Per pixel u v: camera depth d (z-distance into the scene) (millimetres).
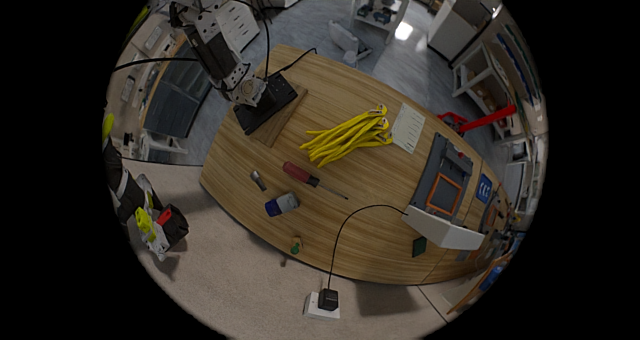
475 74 992
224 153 421
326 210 380
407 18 1676
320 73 458
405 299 197
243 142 425
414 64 1462
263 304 120
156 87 615
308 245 359
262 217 379
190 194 315
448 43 1171
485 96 996
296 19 1684
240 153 419
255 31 1511
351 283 305
